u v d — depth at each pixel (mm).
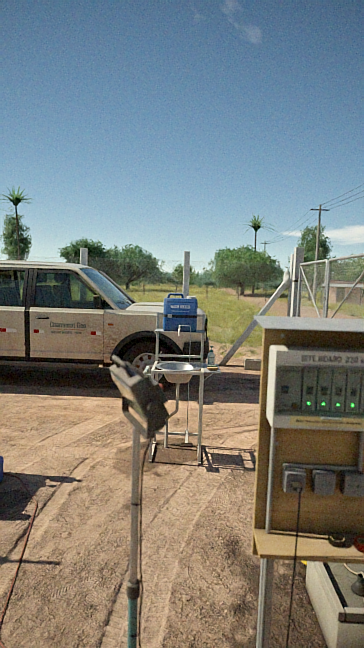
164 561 2420
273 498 1399
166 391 6134
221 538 2656
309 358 1240
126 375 1081
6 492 3137
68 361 5858
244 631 1952
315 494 1392
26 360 5882
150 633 1924
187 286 8027
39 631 1917
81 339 5781
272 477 1364
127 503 3036
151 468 3612
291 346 1319
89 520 2808
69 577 2268
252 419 4994
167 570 2346
